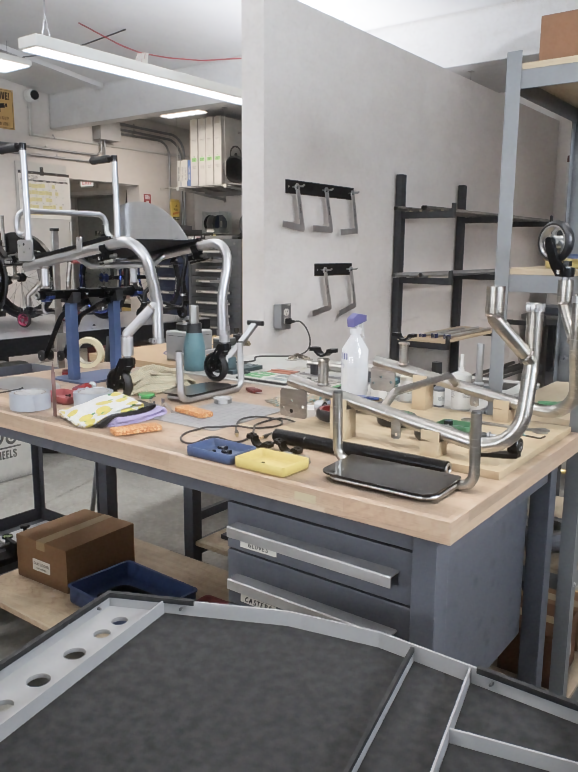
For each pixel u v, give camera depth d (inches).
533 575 72.49
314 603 57.96
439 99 167.97
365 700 39.97
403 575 52.99
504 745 35.43
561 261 73.62
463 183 183.36
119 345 101.74
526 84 70.56
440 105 168.70
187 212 333.36
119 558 100.75
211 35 200.55
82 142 283.25
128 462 69.93
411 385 66.88
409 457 58.50
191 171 297.68
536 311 55.32
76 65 234.82
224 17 187.77
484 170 192.74
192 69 226.16
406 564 52.70
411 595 52.13
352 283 144.84
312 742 36.53
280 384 95.05
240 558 62.80
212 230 303.44
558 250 241.10
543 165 228.30
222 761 35.13
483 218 177.63
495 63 173.03
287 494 55.73
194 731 37.30
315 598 58.35
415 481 53.03
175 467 62.96
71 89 261.53
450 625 59.16
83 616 47.69
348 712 38.92
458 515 48.76
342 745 36.33
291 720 38.23
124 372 83.17
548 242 68.76
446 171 175.03
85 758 35.26
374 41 143.47
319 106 131.51
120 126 297.83
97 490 116.83
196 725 37.77
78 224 397.98
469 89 179.94
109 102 250.75
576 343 65.50
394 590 53.65
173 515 146.58
